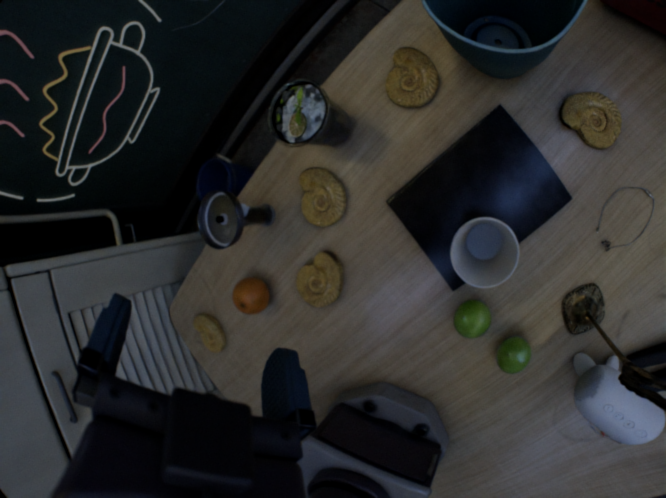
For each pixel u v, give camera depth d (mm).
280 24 1057
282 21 1051
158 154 1183
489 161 419
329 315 573
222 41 953
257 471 108
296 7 1018
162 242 843
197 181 1402
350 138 509
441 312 489
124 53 703
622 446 371
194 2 729
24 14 495
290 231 581
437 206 460
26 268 470
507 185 413
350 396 541
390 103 473
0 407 397
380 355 543
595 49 322
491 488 481
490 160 418
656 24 279
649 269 334
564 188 377
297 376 175
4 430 395
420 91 436
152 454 89
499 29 367
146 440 92
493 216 428
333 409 501
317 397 614
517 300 436
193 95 1077
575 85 346
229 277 661
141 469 81
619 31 306
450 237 459
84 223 1093
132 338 695
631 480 371
